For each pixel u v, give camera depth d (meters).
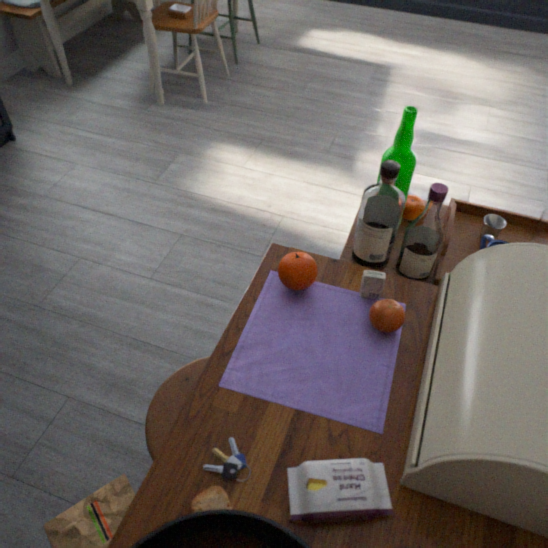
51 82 3.350
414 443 0.684
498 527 0.676
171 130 2.983
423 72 3.573
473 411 0.630
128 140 2.901
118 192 2.575
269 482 0.710
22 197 2.530
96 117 3.063
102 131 2.959
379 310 0.862
